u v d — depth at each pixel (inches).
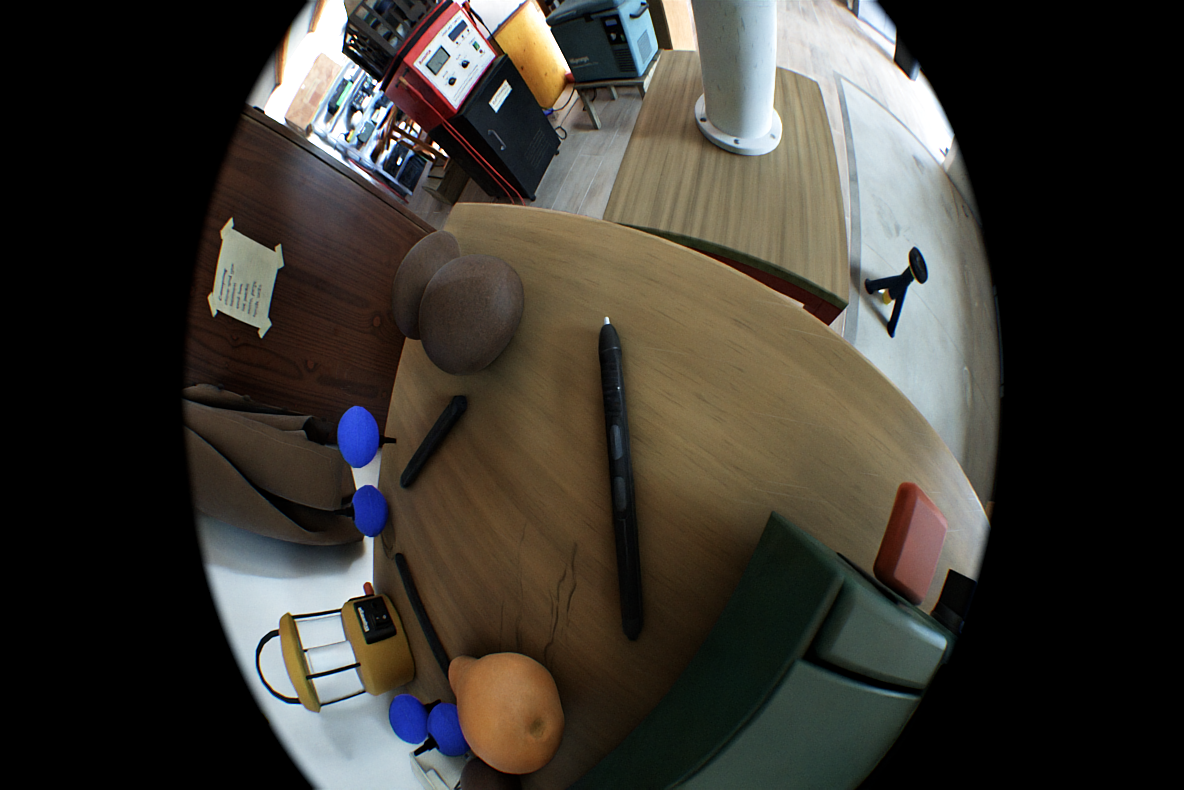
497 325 5.10
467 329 4.82
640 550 4.62
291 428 8.95
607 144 48.59
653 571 4.46
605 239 5.77
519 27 37.57
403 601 8.15
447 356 5.05
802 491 3.48
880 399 2.81
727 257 9.23
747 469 4.01
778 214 7.88
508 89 34.86
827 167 6.69
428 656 7.16
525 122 41.84
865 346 24.11
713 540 4.09
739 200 8.66
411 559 7.88
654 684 4.01
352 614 6.20
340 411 19.17
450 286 4.63
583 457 5.34
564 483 5.45
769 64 4.80
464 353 5.09
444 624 6.76
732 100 6.97
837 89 23.49
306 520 9.10
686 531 4.32
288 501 8.65
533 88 51.77
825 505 3.22
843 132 24.54
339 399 18.80
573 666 4.78
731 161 8.91
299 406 14.02
